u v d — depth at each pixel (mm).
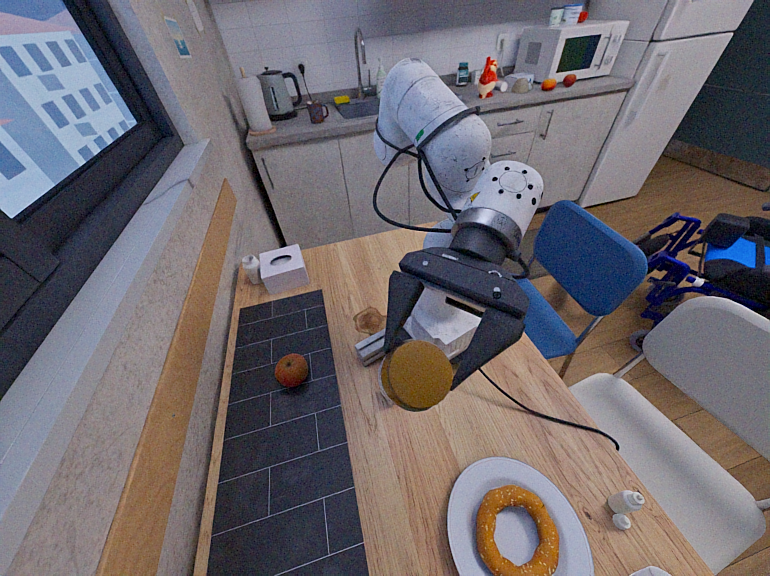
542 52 1732
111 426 379
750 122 2328
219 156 1100
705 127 2595
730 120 2434
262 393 617
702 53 1686
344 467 506
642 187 2541
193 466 521
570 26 1638
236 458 529
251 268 830
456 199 406
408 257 327
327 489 485
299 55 1682
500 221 295
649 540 415
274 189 1598
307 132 1434
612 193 2280
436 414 563
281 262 857
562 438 517
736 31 2286
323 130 1447
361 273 878
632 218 2218
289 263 827
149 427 429
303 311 779
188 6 1161
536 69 1803
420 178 393
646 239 1464
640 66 1683
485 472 475
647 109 1843
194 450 535
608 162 2053
